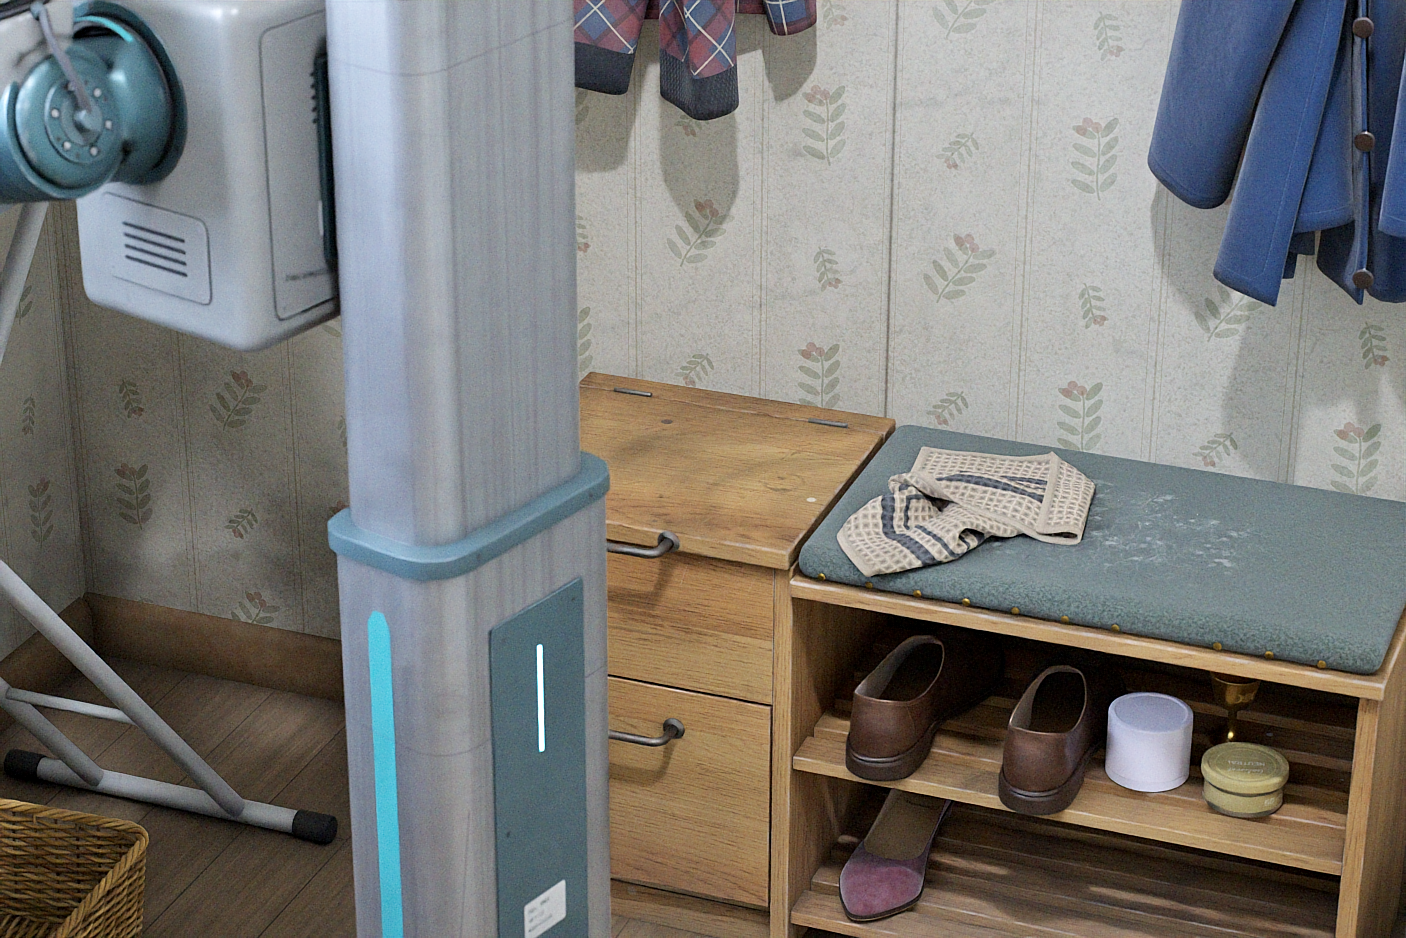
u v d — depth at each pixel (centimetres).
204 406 345.3
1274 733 301.9
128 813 331.6
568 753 229.6
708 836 304.2
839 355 314.6
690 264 316.6
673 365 322.0
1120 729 291.0
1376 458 298.4
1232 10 271.3
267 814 327.3
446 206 205.1
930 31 297.5
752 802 300.8
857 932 303.3
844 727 302.8
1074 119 295.8
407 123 201.7
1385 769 284.8
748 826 302.1
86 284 219.1
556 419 220.8
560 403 220.7
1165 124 282.2
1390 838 297.8
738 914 308.9
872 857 307.7
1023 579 281.3
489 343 212.4
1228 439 303.1
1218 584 280.5
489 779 222.8
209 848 325.5
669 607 295.4
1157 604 277.2
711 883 306.3
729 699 297.3
